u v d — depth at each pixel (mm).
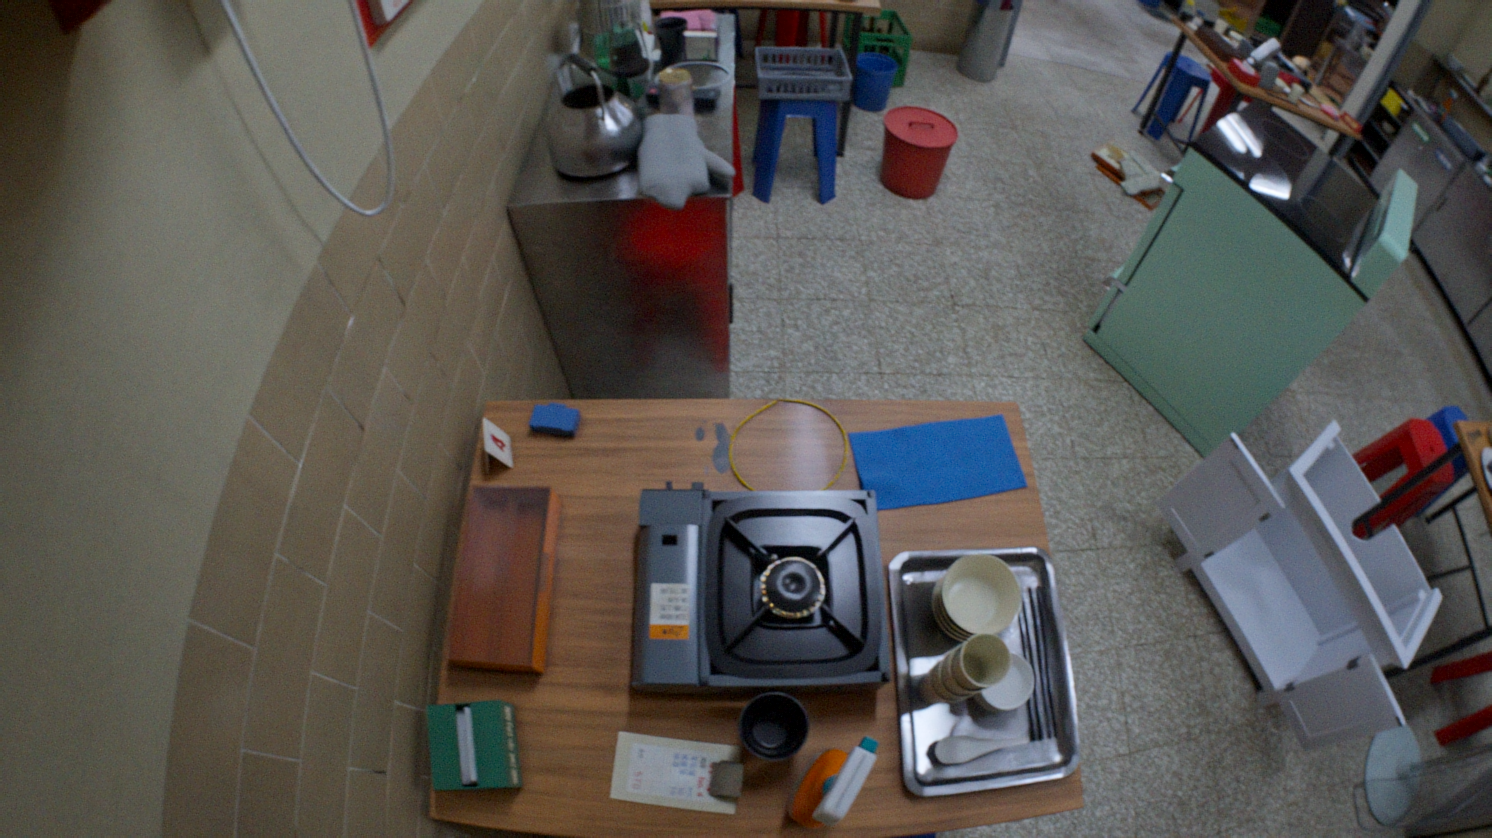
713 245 1321
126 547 332
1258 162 1367
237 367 477
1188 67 2588
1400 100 2465
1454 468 1470
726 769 803
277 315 535
